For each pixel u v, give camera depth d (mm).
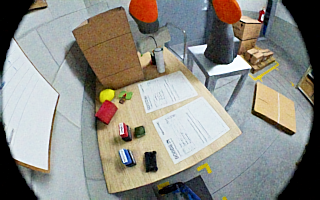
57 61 362
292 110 1049
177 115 520
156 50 609
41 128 159
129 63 591
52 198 123
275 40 2530
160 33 554
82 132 406
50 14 307
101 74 577
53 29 341
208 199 818
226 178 920
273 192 602
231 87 1672
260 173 821
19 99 118
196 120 490
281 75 1644
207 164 1071
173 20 1751
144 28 482
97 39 437
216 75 662
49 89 224
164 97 596
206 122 476
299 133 875
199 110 519
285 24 1823
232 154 1072
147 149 443
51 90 231
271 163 836
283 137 963
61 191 161
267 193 631
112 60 543
